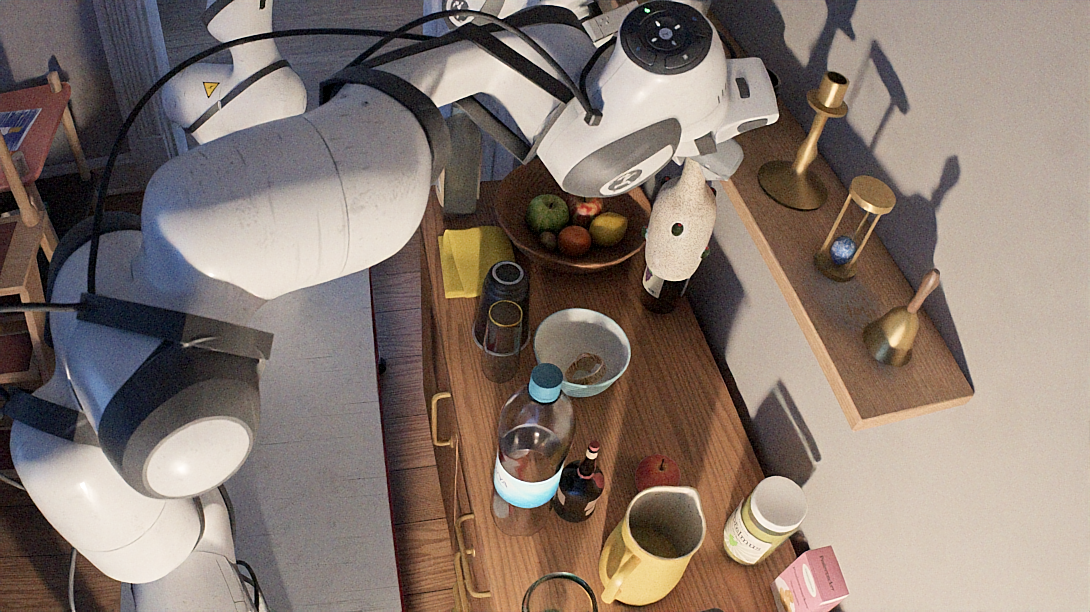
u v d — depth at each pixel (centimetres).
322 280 46.7
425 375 182.1
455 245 133.8
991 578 66.9
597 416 115.6
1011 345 63.8
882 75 77.9
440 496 196.3
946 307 73.0
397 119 47.5
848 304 75.1
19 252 154.9
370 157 44.6
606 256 134.9
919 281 77.0
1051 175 56.3
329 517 107.0
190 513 56.5
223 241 39.7
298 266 43.4
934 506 76.5
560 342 121.2
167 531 52.3
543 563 99.4
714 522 105.7
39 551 167.9
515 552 100.1
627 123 57.1
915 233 76.7
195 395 38.8
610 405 117.2
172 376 38.4
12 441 42.7
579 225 137.6
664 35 54.0
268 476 109.9
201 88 110.0
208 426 39.5
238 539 102.7
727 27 111.1
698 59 53.5
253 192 40.3
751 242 113.8
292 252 42.4
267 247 41.3
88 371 39.5
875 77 79.2
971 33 62.8
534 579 97.8
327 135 43.7
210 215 39.1
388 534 106.5
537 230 135.3
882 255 80.9
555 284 132.2
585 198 137.8
